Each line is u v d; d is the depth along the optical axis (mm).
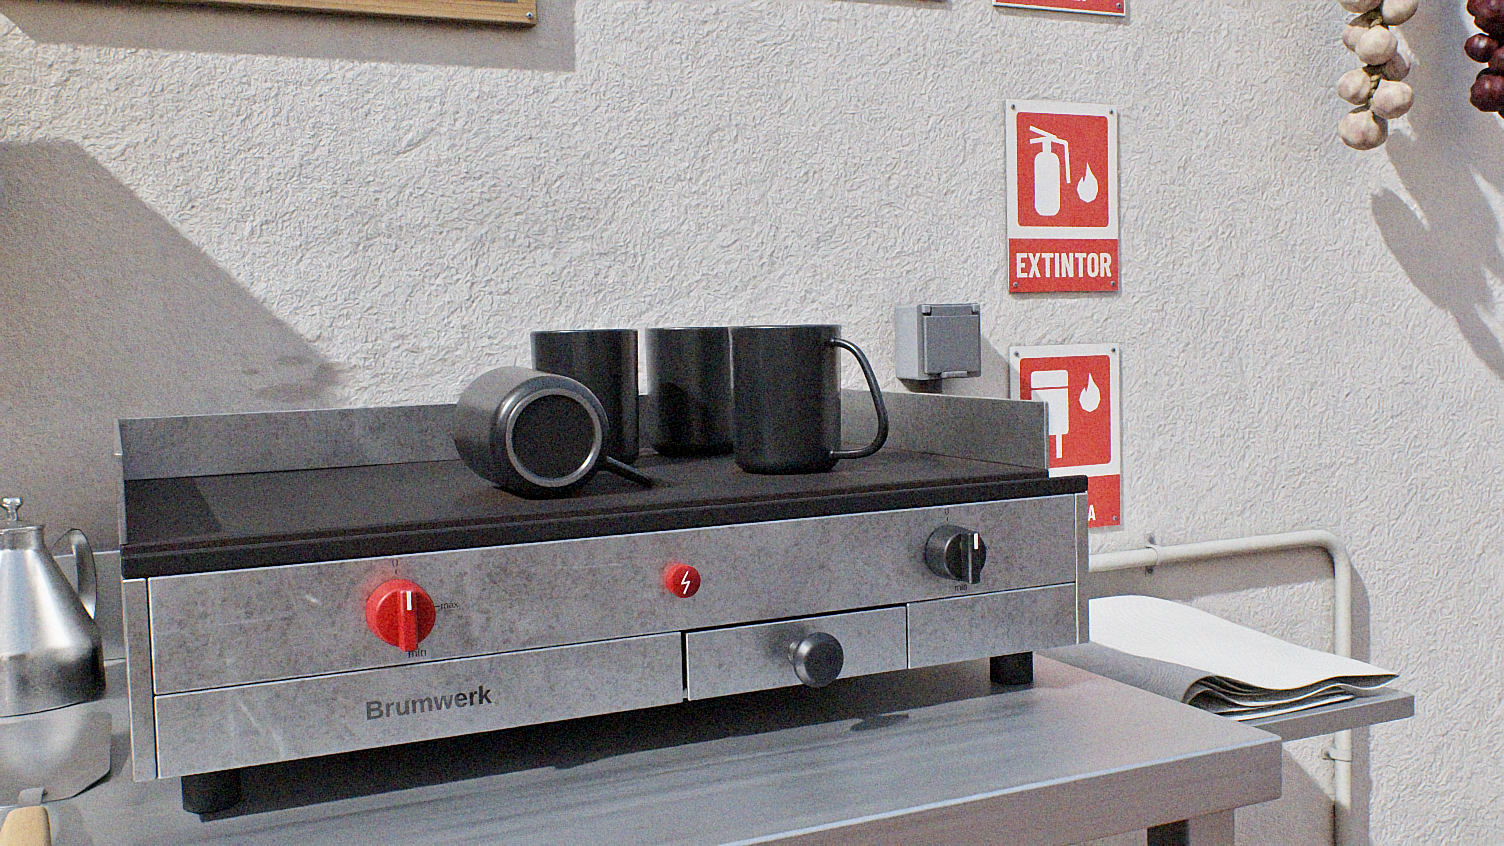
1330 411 1753
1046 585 973
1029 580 964
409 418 1197
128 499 979
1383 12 1622
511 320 1305
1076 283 1573
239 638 748
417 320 1268
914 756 839
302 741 764
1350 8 1634
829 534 896
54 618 1005
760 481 992
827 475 1020
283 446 1154
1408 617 1828
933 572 929
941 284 1503
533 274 1312
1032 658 1001
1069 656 1357
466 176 1281
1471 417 1862
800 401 1019
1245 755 848
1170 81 1622
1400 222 1790
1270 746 857
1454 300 1838
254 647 751
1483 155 1849
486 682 806
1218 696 1250
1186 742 853
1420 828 1856
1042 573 969
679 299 1376
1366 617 1796
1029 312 1553
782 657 884
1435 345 1827
